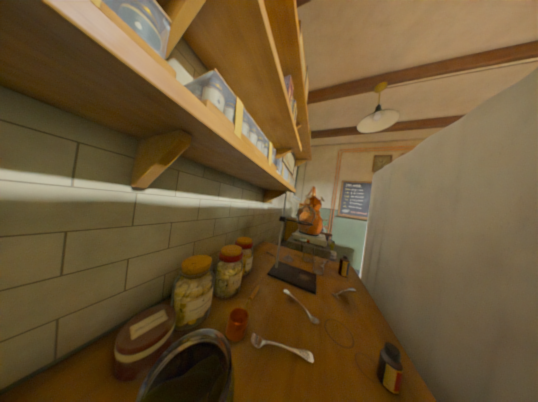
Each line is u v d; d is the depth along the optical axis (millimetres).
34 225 151
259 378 200
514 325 176
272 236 1111
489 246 225
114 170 212
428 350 304
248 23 244
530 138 189
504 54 829
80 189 182
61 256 172
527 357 160
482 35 802
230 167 356
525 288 172
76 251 184
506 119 222
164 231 299
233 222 554
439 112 1436
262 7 226
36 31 70
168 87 112
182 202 332
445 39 853
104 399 153
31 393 143
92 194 193
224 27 255
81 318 194
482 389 202
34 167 147
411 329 361
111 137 204
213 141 198
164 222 297
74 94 124
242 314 293
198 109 141
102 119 171
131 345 177
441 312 283
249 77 357
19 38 74
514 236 195
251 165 306
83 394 153
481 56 876
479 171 251
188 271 259
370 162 2202
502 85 1063
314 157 2619
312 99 1407
